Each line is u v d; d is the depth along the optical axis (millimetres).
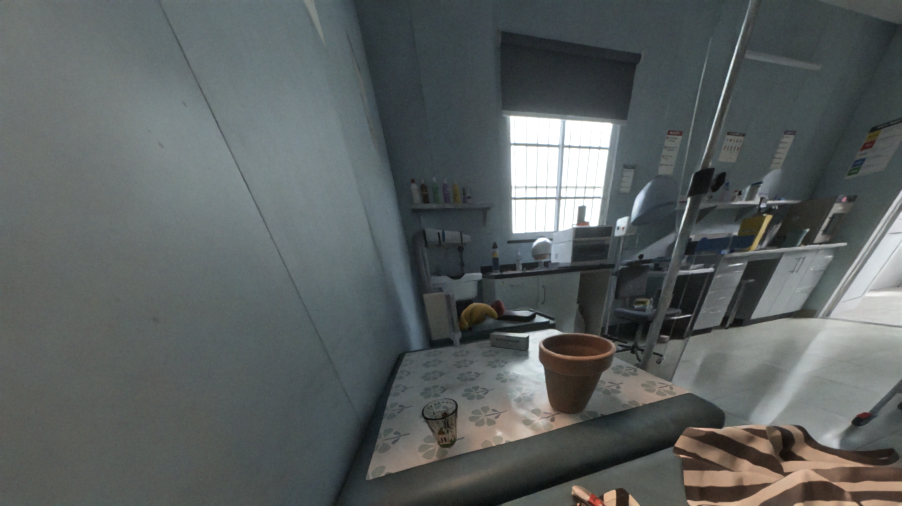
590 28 1645
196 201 172
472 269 2173
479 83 1613
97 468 103
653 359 2275
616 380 422
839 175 2723
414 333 1295
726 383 1763
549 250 1985
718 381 1799
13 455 85
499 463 265
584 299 2437
